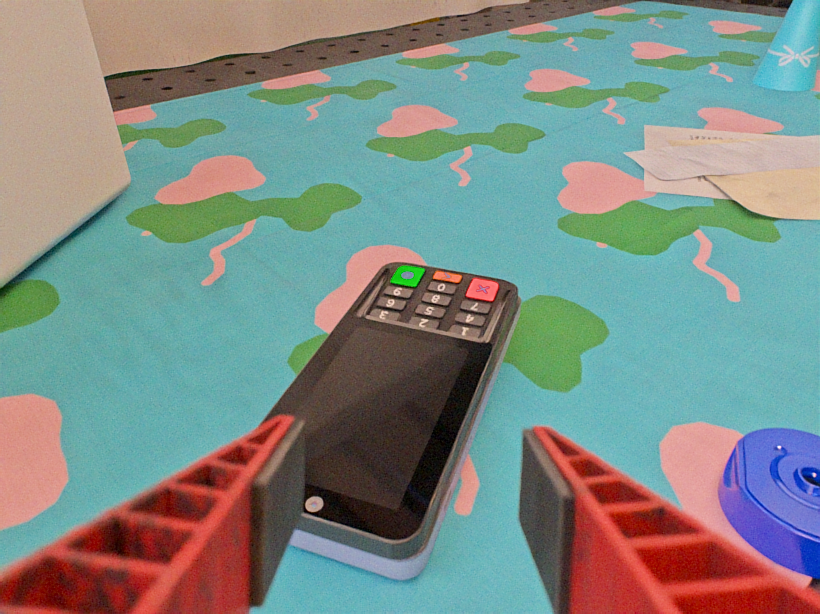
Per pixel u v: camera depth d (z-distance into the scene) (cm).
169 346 30.7
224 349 30.5
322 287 35.0
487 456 24.7
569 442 10.9
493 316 29.1
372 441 22.5
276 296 34.3
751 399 27.3
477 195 44.9
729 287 34.6
